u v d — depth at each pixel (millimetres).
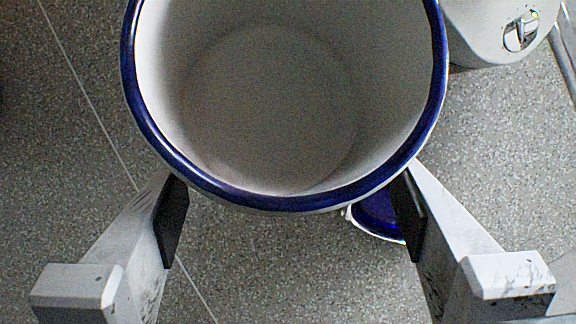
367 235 445
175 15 131
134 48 102
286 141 188
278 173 187
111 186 442
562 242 444
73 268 85
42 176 441
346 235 446
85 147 436
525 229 443
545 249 446
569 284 562
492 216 441
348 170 144
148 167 438
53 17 416
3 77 426
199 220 446
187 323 464
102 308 78
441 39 106
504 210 440
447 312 92
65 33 419
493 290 77
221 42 186
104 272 84
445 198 112
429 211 108
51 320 80
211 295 458
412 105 117
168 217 119
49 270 85
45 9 415
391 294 455
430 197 112
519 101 422
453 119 426
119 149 436
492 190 437
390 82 143
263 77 190
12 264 458
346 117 190
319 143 189
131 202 115
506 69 418
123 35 101
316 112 190
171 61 145
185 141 158
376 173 102
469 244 94
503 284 78
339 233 446
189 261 453
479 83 420
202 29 161
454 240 96
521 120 425
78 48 421
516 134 427
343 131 190
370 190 102
